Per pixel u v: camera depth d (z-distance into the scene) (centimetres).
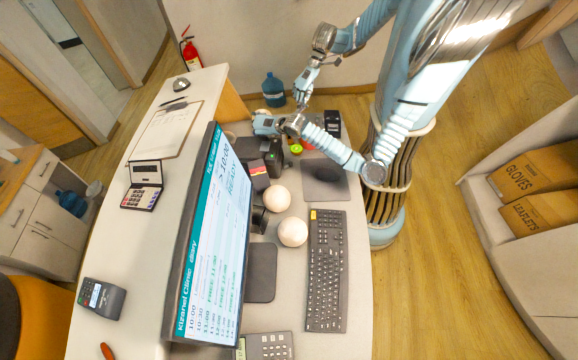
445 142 163.8
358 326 73.1
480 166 133.2
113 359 50.0
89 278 59.3
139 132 83.7
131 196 67.9
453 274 129.1
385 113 69.7
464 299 122.7
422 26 50.6
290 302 82.3
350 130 192.9
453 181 150.5
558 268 101.0
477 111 166.6
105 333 55.0
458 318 120.1
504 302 118.1
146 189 67.3
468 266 128.3
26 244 159.4
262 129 82.1
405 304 133.2
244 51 187.2
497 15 43.9
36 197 165.5
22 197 155.9
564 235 100.1
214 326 55.8
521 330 113.1
